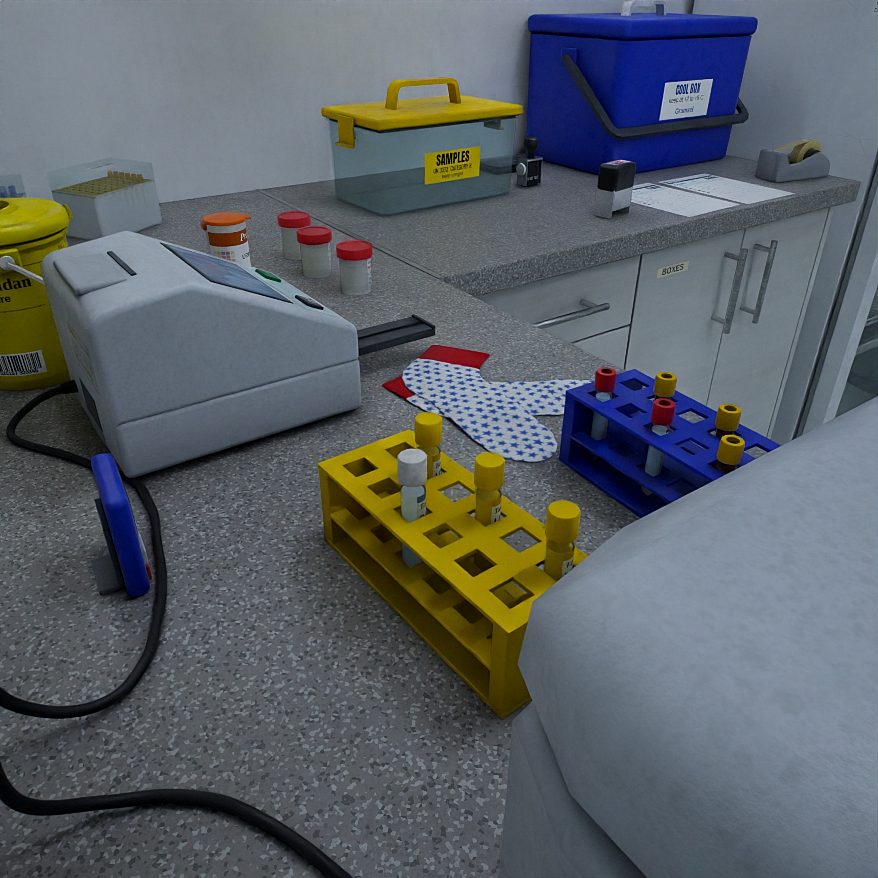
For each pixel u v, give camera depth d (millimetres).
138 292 534
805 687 117
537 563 412
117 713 403
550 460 621
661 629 128
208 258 671
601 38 1450
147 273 563
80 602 474
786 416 1945
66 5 1128
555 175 1546
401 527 438
